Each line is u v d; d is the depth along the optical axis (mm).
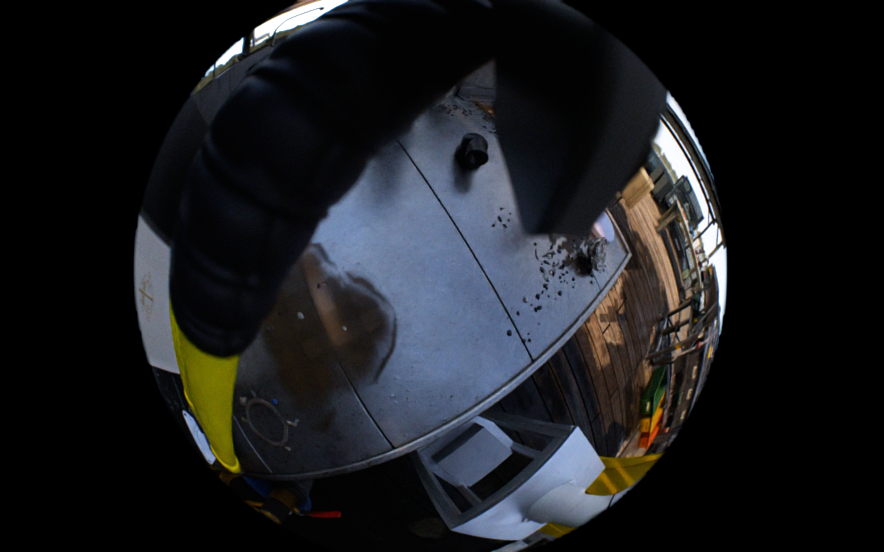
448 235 311
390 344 250
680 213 1661
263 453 149
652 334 1580
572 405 1157
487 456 760
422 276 285
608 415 1157
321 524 445
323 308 246
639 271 1811
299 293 245
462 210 331
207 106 649
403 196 319
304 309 241
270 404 186
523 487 284
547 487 281
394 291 271
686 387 593
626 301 1587
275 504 72
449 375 250
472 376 254
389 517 669
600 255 329
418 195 325
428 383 242
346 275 266
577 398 1180
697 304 871
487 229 328
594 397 1201
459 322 274
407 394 233
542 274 323
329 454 183
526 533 174
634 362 1389
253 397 183
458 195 339
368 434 206
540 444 1027
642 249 1993
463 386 248
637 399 1254
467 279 295
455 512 289
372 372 235
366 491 751
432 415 229
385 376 236
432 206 323
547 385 1184
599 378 1263
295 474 147
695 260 1463
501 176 376
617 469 453
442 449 825
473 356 263
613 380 1280
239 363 193
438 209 323
